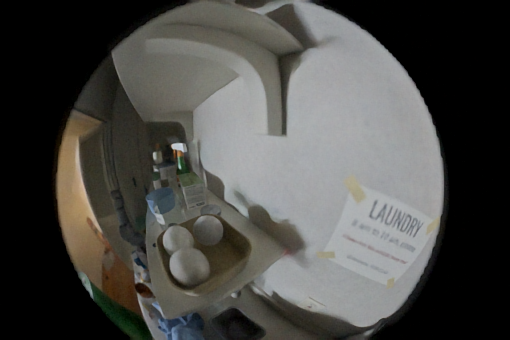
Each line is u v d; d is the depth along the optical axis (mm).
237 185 349
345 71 73
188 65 137
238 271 175
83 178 337
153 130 839
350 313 98
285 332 223
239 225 322
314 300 198
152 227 272
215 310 339
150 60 69
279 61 136
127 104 628
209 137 426
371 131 86
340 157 133
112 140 652
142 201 1124
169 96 269
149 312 190
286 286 286
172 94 262
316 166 166
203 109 425
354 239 129
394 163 69
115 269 697
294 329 229
